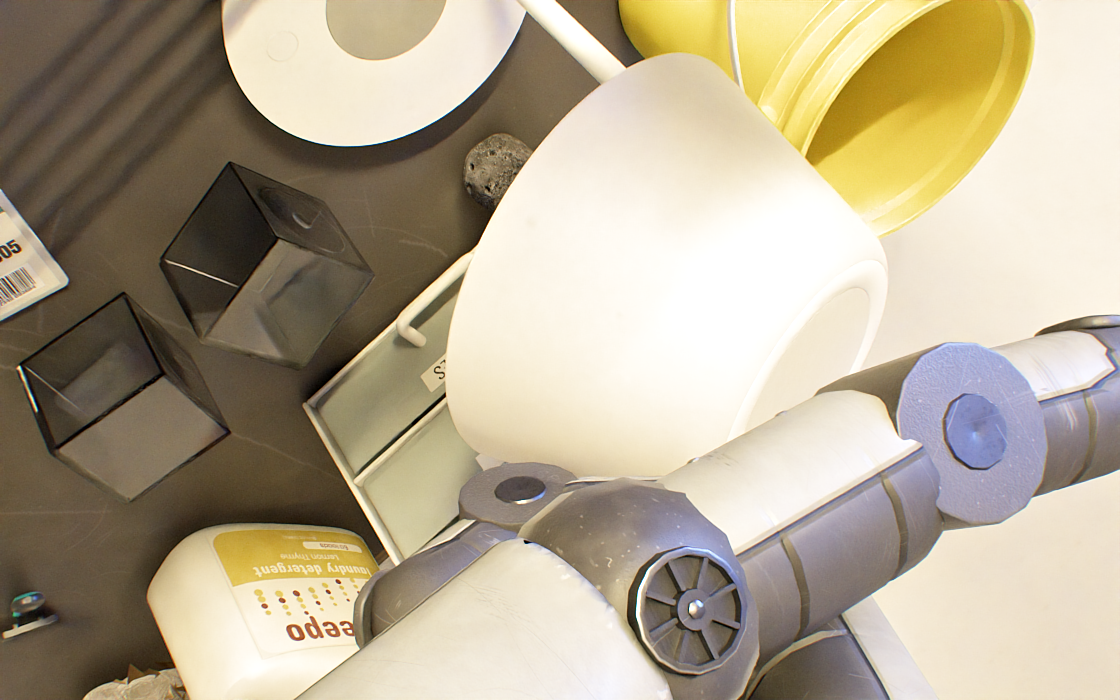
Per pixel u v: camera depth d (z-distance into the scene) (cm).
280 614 89.1
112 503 87.0
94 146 66.9
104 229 70.9
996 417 19.5
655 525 16.9
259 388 86.7
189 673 88.7
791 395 49.2
